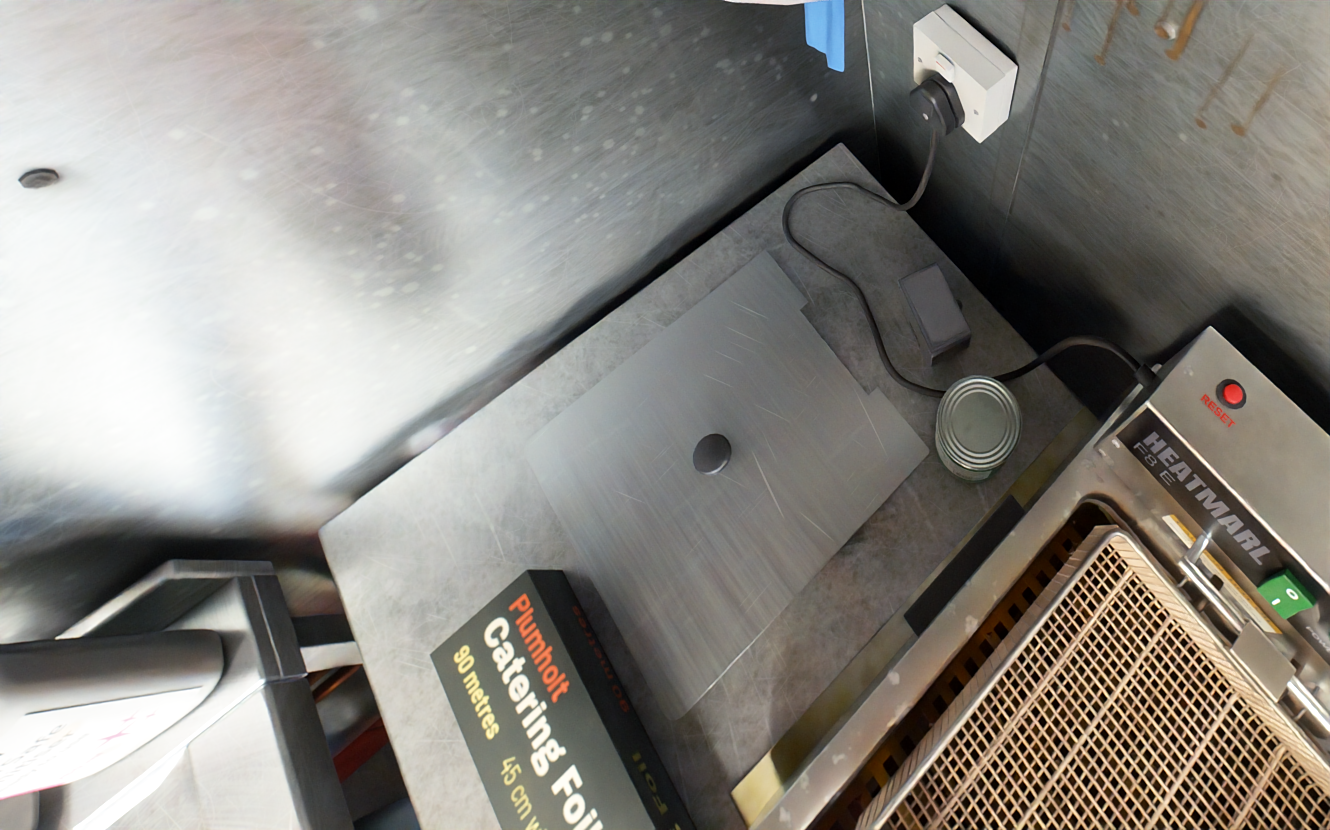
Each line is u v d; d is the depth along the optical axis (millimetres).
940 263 806
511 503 664
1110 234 631
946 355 703
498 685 538
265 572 632
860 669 599
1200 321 594
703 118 705
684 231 812
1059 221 697
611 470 677
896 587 635
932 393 721
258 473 588
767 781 559
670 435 696
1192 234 531
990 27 591
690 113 686
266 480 599
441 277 593
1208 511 456
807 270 798
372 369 604
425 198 531
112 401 459
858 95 899
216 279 457
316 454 621
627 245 751
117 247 403
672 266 842
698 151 734
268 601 614
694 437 695
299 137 437
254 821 519
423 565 636
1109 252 652
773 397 717
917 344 752
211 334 478
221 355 494
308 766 549
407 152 496
